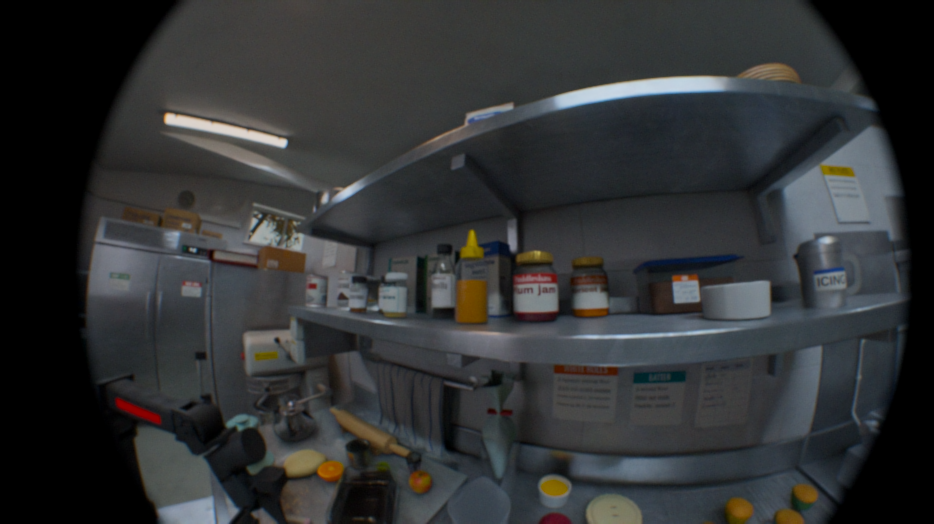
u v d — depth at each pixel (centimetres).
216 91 60.1
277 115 116.7
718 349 14.5
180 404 11.5
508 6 77.5
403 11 72.0
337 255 111.1
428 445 58.8
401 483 40.1
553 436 50.4
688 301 29.7
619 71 126.5
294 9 44.4
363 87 126.7
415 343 30.7
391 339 33.2
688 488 28.7
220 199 158.8
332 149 200.3
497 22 89.5
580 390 49.2
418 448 59.2
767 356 28.5
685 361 16.0
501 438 41.3
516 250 58.6
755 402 27.9
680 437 35.7
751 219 33.8
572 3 72.3
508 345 24.4
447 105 173.9
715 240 38.6
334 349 80.4
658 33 79.6
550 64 128.2
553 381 53.0
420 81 136.5
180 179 104.0
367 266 88.8
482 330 27.4
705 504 22.0
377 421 72.7
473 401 62.3
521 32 98.0
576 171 40.2
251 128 113.9
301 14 49.4
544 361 22.4
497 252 49.8
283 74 82.6
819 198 21.7
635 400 42.7
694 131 23.1
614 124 26.1
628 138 28.6
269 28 46.5
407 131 205.6
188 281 99.6
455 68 128.5
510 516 33.3
